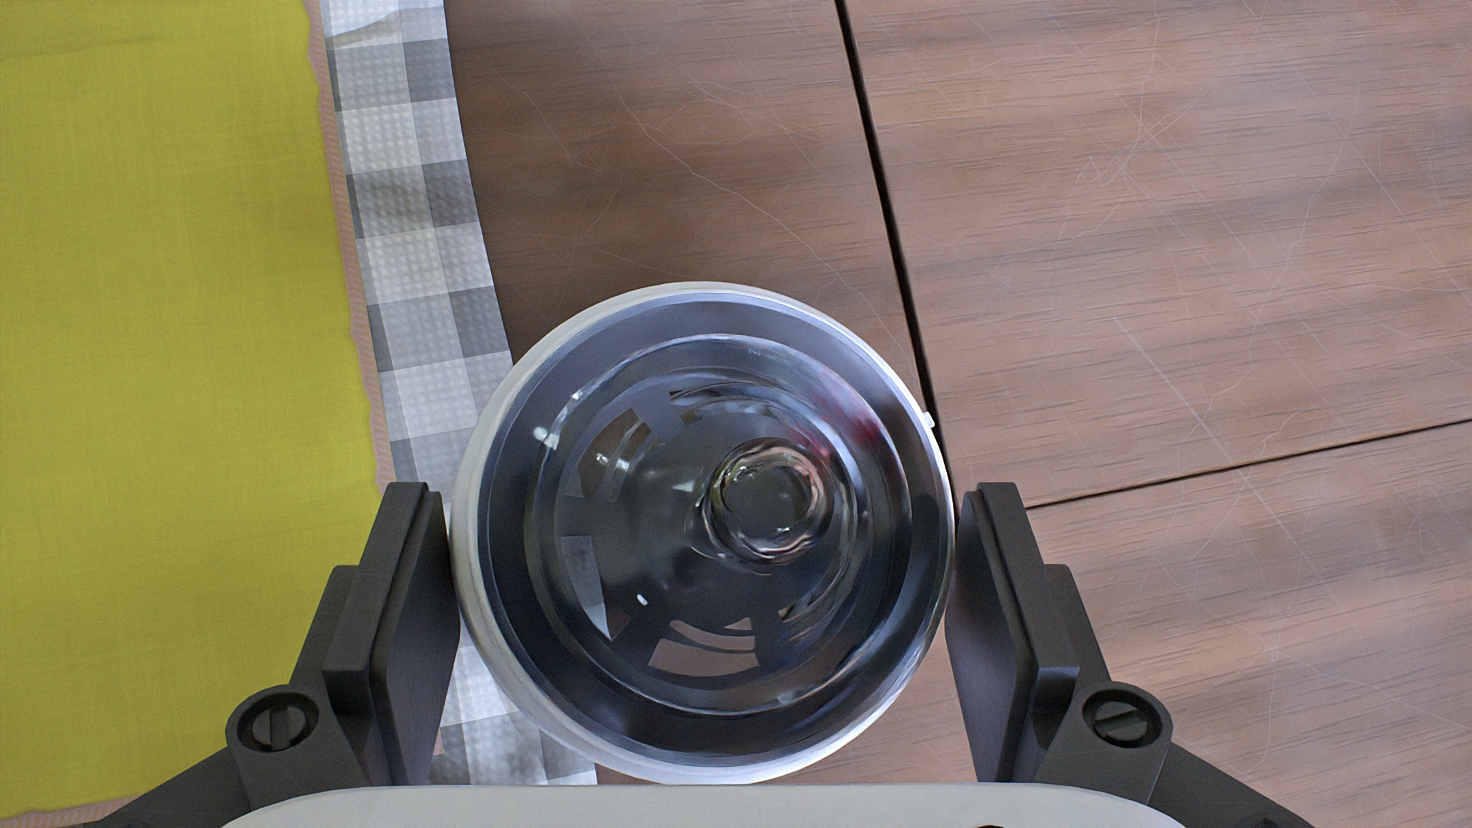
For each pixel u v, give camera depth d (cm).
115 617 23.5
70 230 24.7
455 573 16.9
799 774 25.3
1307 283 29.7
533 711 16.6
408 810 11.0
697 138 27.6
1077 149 29.3
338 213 25.7
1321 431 28.9
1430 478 29.2
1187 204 29.5
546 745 24.4
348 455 24.8
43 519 23.6
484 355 25.7
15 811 22.5
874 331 27.5
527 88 27.2
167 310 24.7
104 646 23.3
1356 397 29.3
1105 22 30.1
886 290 27.7
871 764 25.6
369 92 26.4
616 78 27.6
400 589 15.5
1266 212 29.8
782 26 28.5
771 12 28.6
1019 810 11.1
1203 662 27.3
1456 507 29.2
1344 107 30.9
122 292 24.6
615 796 11.2
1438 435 29.5
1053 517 27.4
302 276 25.3
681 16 28.2
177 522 24.0
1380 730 27.7
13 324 24.2
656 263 26.9
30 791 22.6
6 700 22.9
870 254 27.8
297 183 25.7
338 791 11.2
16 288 24.3
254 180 25.5
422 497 17.1
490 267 26.3
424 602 16.4
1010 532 16.5
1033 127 29.2
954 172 28.6
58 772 22.8
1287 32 31.0
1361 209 30.4
